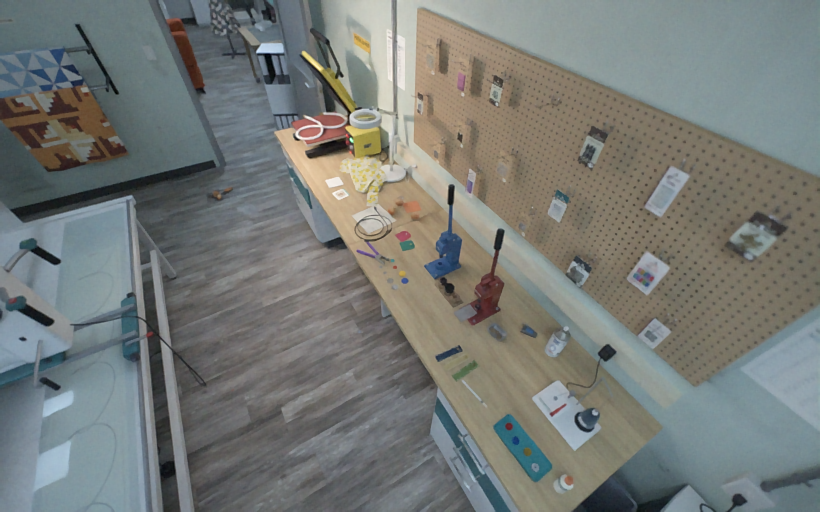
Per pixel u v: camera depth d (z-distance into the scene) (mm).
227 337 2518
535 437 1309
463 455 1584
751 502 1110
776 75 753
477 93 1533
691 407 1217
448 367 1487
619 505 1625
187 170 3849
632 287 1213
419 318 1656
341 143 2647
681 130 917
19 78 2616
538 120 1302
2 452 1308
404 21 1862
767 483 1068
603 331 1396
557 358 1530
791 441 985
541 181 1397
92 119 2863
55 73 2693
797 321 875
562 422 1329
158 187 3710
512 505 1273
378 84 2388
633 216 1117
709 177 901
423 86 1875
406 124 2251
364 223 2106
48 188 3318
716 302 995
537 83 1248
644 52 952
